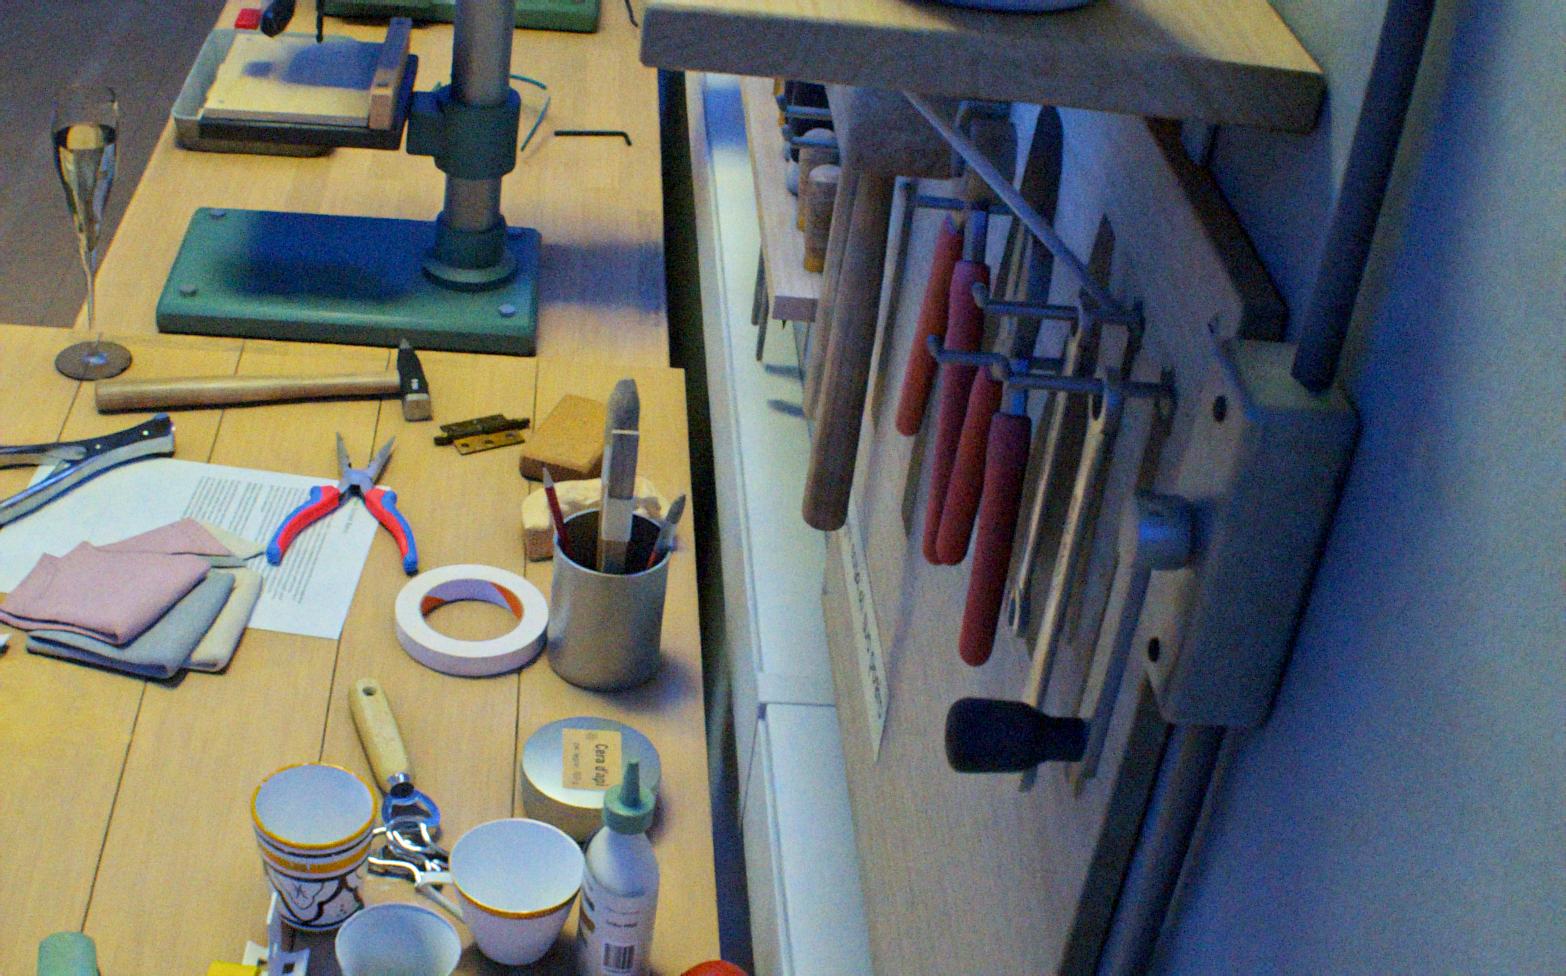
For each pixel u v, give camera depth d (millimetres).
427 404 1788
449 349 2096
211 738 1414
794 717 1346
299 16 2834
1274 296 620
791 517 1542
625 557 1551
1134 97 588
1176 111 591
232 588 1539
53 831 1312
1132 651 701
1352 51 574
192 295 2061
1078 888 743
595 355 2130
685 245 3161
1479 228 487
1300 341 562
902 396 978
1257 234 648
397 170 2444
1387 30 510
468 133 2047
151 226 2254
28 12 4844
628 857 1210
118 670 1460
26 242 3849
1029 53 578
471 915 1242
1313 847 567
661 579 1489
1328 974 547
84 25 4803
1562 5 446
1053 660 729
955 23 580
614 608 1477
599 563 1530
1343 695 555
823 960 1164
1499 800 457
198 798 1362
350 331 2071
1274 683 600
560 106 2661
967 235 864
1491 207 481
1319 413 552
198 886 1293
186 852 1317
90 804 1340
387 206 2360
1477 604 477
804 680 1377
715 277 1903
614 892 1210
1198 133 697
